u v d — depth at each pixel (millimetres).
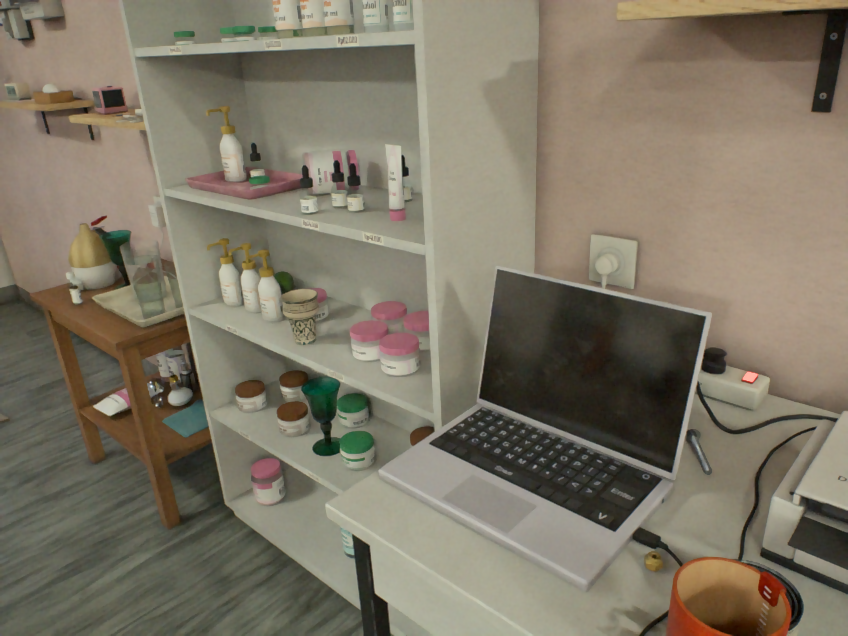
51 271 3247
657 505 763
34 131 2776
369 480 853
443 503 778
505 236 1143
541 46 1081
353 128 1431
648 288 1094
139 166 2218
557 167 1135
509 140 1087
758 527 739
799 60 845
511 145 1094
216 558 1806
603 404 842
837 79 824
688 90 949
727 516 758
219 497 2050
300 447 1616
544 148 1140
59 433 2446
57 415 2570
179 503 2033
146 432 1794
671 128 983
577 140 1093
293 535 1775
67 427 2483
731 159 940
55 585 1743
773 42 858
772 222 930
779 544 675
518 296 913
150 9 1440
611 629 624
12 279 3765
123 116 1836
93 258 1986
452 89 956
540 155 1150
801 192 893
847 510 616
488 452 865
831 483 649
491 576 692
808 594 650
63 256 3051
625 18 760
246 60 1609
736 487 804
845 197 860
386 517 786
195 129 1581
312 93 1485
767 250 947
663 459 796
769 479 815
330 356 1377
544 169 1154
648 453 808
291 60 1496
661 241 1052
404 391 1225
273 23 1496
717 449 878
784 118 878
